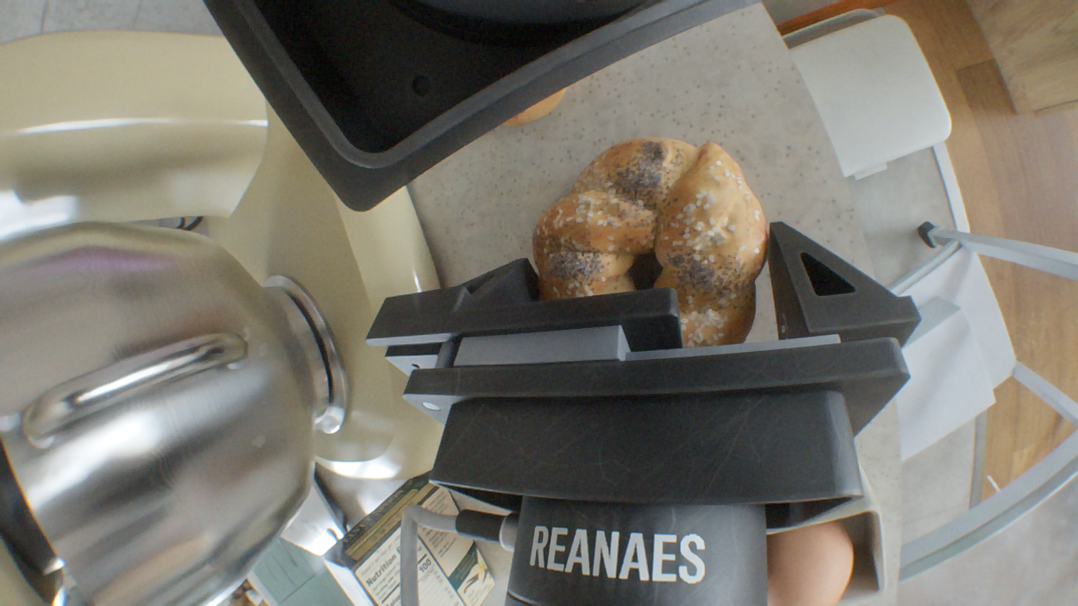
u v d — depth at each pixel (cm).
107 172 10.7
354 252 16.1
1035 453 60.8
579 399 6.8
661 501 5.3
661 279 12.3
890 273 77.4
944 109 41.2
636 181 11.4
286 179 17.4
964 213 64.5
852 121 49.4
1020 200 55.3
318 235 17.1
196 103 13.6
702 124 12.2
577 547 5.6
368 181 5.8
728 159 10.8
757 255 10.5
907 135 45.7
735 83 11.4
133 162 11.7
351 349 18.1
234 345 8.6
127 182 12.3
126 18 14.2
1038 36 29.4
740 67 11.1
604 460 6.1
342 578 16.3
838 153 51.9
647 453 5.9
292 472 13.1
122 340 7.3
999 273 62.6
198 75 13.6
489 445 7.0
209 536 8.6
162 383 6.4
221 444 9.8
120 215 13.8
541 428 6.9
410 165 5.8
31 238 5.7
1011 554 14.9
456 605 20.3
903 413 57.0
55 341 5.3
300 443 13.7
